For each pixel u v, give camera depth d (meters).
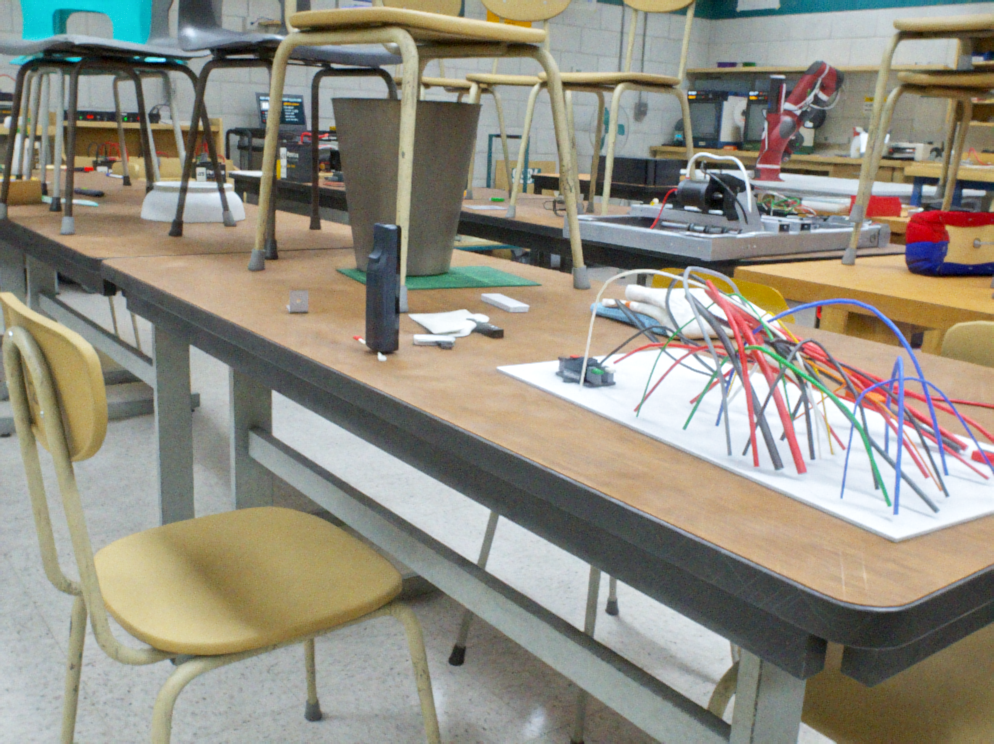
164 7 2.436
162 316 1.605
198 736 1.628
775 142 5.797
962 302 1.748
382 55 1.944
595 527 0.804
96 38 2.055
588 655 1.083
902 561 0.647
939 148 6.595
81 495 2.615
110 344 2.437
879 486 0.775
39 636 1.909
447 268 1.769
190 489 2.200
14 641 1.886
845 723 1.028
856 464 0.826
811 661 0.655
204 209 2.421
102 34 5.708
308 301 1.460
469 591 1.260
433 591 2.144
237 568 1.306
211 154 2.325
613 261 2.598
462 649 1.875
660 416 0.939
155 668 1.821
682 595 0.733
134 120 5.673
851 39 7.617
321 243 2.137
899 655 0.662
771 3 8.157
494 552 2.390
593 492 0.753
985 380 1.165
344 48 1.897
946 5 6.991
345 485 1.537
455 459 0.958
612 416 0.932
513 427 0.897
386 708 1.733
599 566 0.805
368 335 1.151
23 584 2.113
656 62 8.394
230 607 1.198
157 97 5.977
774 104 5.786
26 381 1.159
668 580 0.743
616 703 1.055
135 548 1.342
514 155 7.701
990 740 0.993
